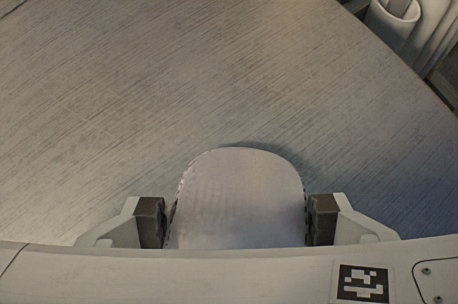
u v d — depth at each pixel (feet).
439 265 0.298
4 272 0.306
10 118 0.618
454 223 0.539
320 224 0.458
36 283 0.297
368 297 0.275
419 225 0.540
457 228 0.535
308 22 0.688
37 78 0.649
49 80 0.646
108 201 0.561
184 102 0.624
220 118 0.612
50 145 0.597
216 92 0.630
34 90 0.639
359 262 0.315
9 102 0.631
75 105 0.625
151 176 0.576
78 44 0.675
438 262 0.302
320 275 0.306
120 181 0.573
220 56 0.658
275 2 0.707
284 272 0.312
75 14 0.706
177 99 0.626
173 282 0.305
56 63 0.660
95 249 0.350
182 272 0.317
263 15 0.694
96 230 0.422
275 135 0.600
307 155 0.587
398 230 0.539
